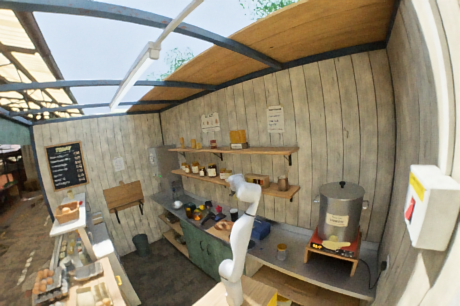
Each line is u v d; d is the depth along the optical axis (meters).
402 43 0.382
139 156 2.405
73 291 0.656
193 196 2.302
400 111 0.579
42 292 0.504
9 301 0.759
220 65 1.081
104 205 1.972
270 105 1.263
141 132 2.426
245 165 1.546
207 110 1.787
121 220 2.136
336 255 0.755
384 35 0.579
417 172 0.255
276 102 1.222
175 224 2.284
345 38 0.687
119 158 2.172
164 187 2.462
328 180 1.036
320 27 0.611
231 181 1.042
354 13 0.463
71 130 1.672
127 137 2.264
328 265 0.832
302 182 1.179
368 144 0.822
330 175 1.023
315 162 1.088
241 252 0.679
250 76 1.331
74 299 0.600
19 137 0.989
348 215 0.727
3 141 0.703
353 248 0.704
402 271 0.326
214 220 1.654
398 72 0.518
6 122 0.761
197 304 0.721
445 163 0.194
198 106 1.889
